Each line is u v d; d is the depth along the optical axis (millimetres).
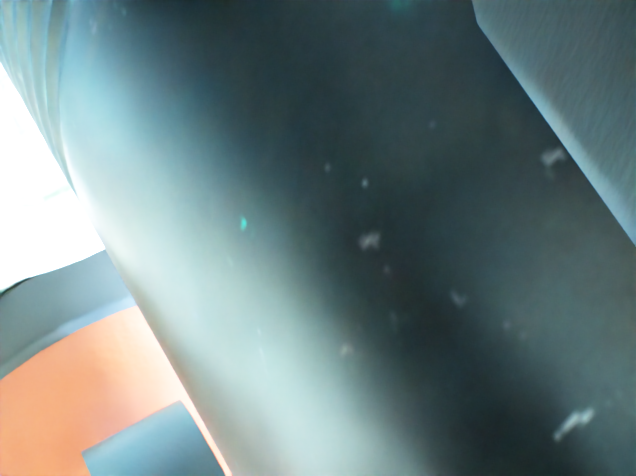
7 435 328
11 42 135
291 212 95
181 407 278
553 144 81
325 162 92
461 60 86
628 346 76
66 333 336
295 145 95
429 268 86
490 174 83
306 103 94
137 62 109
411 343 86
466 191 84
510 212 82
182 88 104
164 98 106
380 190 89
